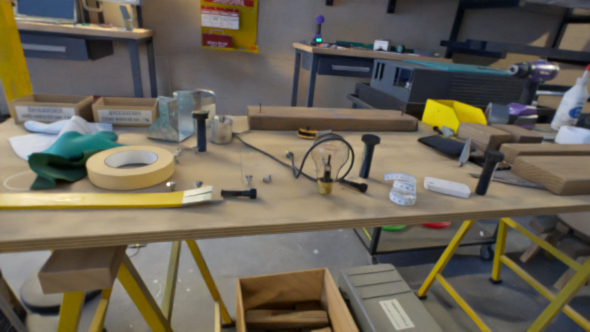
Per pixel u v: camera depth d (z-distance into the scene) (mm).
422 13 2964
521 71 952
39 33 1803
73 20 2012
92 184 479
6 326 885
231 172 563
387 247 1436
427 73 1155
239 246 1543
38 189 452
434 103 1007
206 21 2544
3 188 445
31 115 681
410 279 1441
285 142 739
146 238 390
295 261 1481
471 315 1109
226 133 677
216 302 1050
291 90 2971
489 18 3150
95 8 2196
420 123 1039
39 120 689
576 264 876
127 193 453
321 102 3094
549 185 615
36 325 1065
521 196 584
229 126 676
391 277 1161
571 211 578
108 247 435
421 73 1149
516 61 3441
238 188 510
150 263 1380
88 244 375
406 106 1126
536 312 1329
